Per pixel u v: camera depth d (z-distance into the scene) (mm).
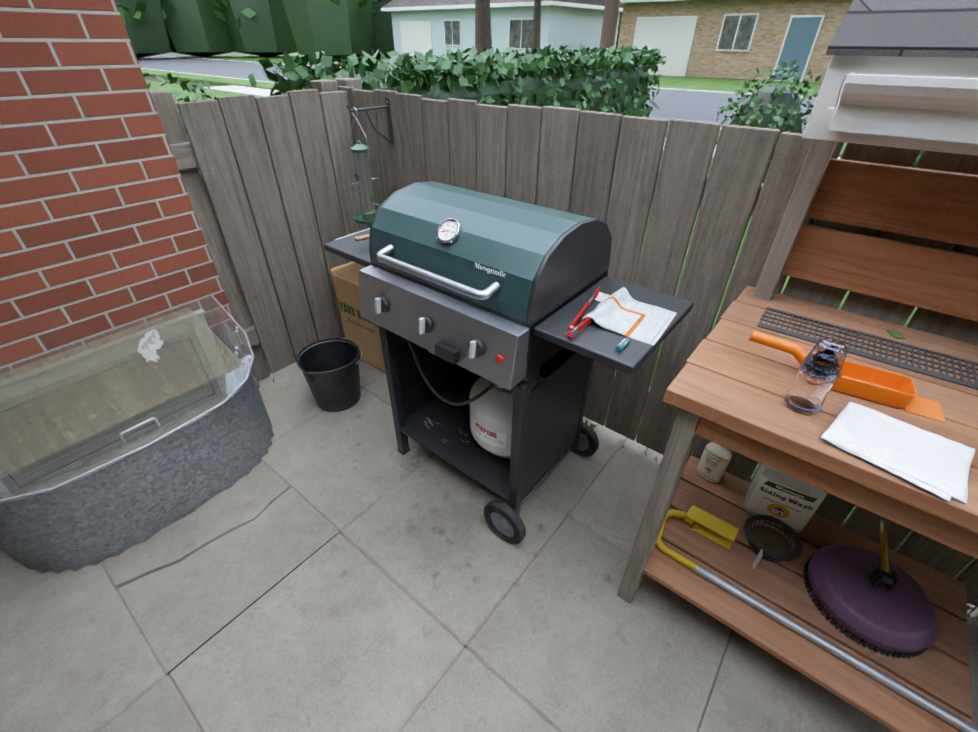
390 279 1369
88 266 1588
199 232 1819
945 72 817
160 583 1474
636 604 1426
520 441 1368
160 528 1631
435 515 1687
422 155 1964
